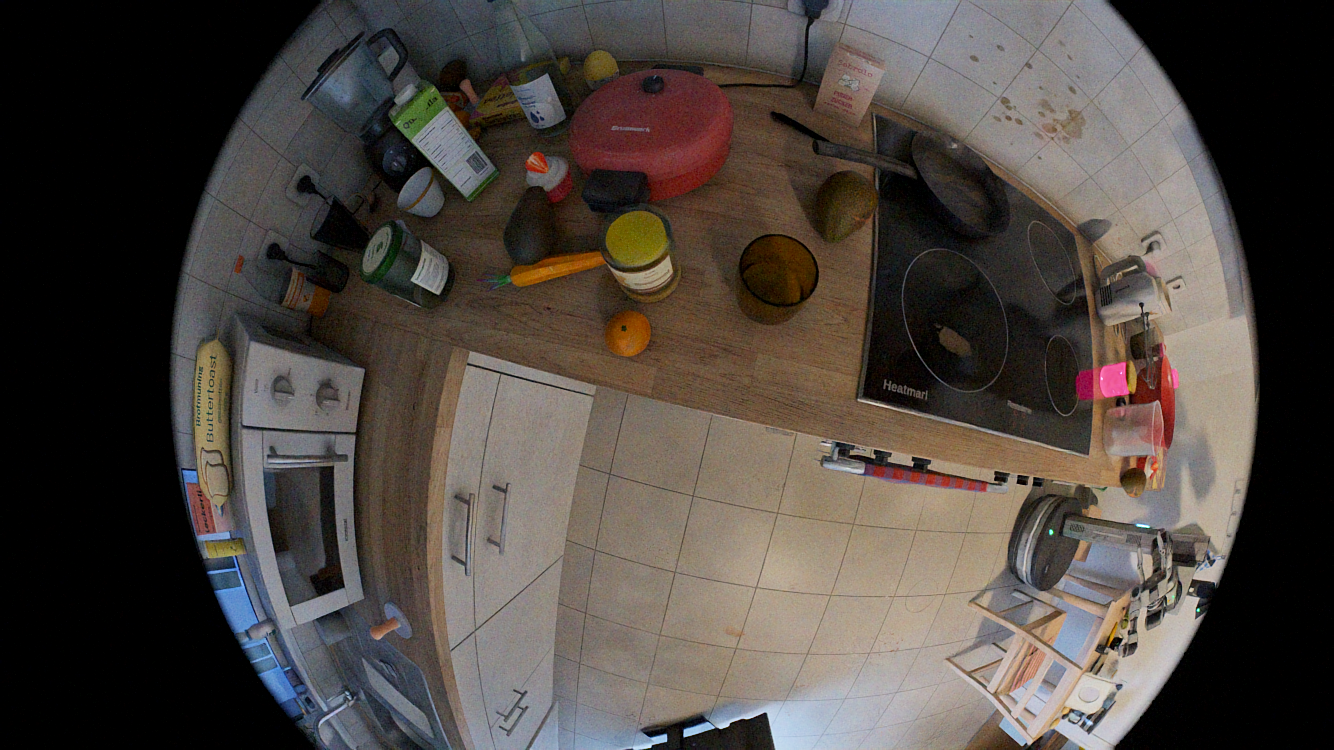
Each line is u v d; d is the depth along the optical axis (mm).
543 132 425
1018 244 411
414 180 354
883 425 372
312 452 239
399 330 378
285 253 249
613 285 389
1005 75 243
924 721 1036
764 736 870
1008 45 183
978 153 441
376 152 287
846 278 395
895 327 383
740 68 450
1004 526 1218
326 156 259
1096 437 373
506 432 615
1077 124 217
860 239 403
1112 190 266
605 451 1251
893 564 1202
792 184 412
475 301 385
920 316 386
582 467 1241
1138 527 465
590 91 440
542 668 858
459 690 366
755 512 1231
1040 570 935
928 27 241
